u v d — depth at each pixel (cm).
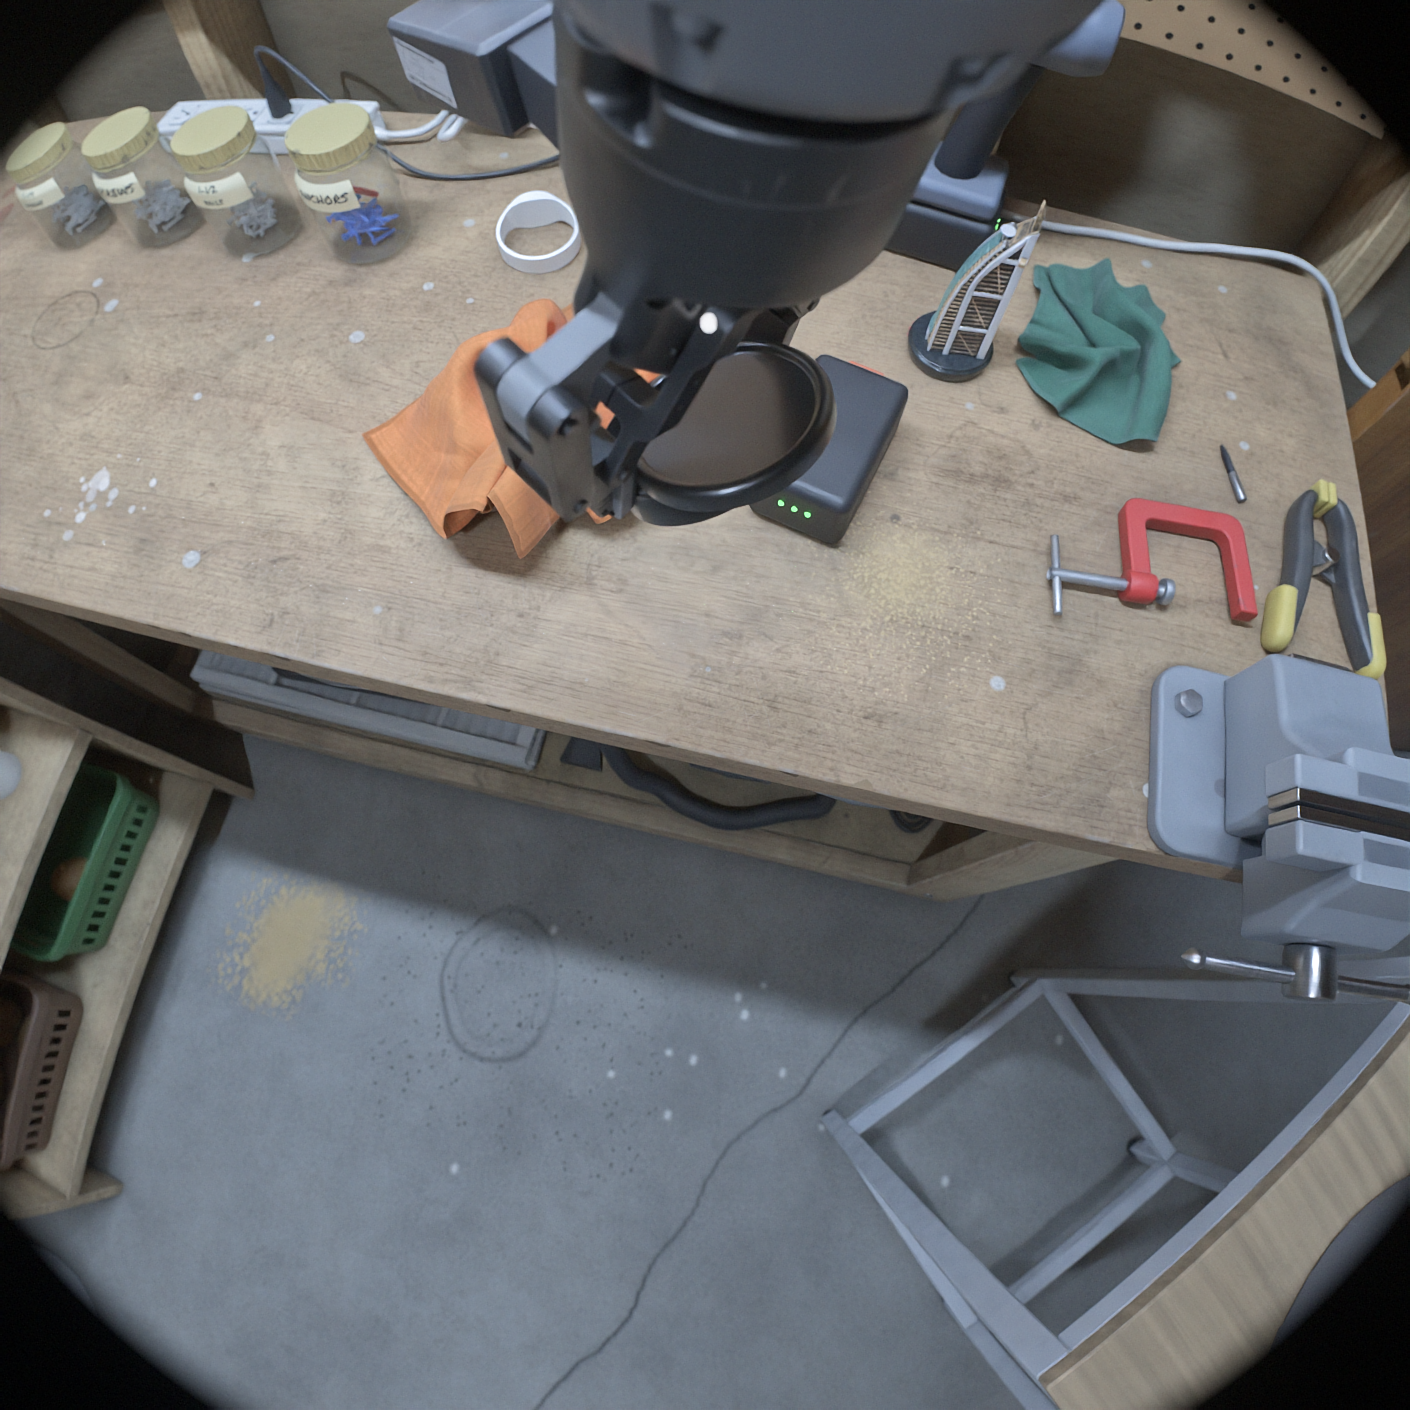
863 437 51.2
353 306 62.2
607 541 54.1
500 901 129.9
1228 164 67.6
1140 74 62.5
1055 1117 117.9
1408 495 71.1
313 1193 112.9
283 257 64.6
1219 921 128.7
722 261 13.7
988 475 56.3
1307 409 59.5
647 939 127.9
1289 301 64.1
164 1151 114.0
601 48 10.8
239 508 55.1
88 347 61.3
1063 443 57.5
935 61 8.4
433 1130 116.9
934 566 53.6
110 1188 108.0
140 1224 109.4
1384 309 75.4
